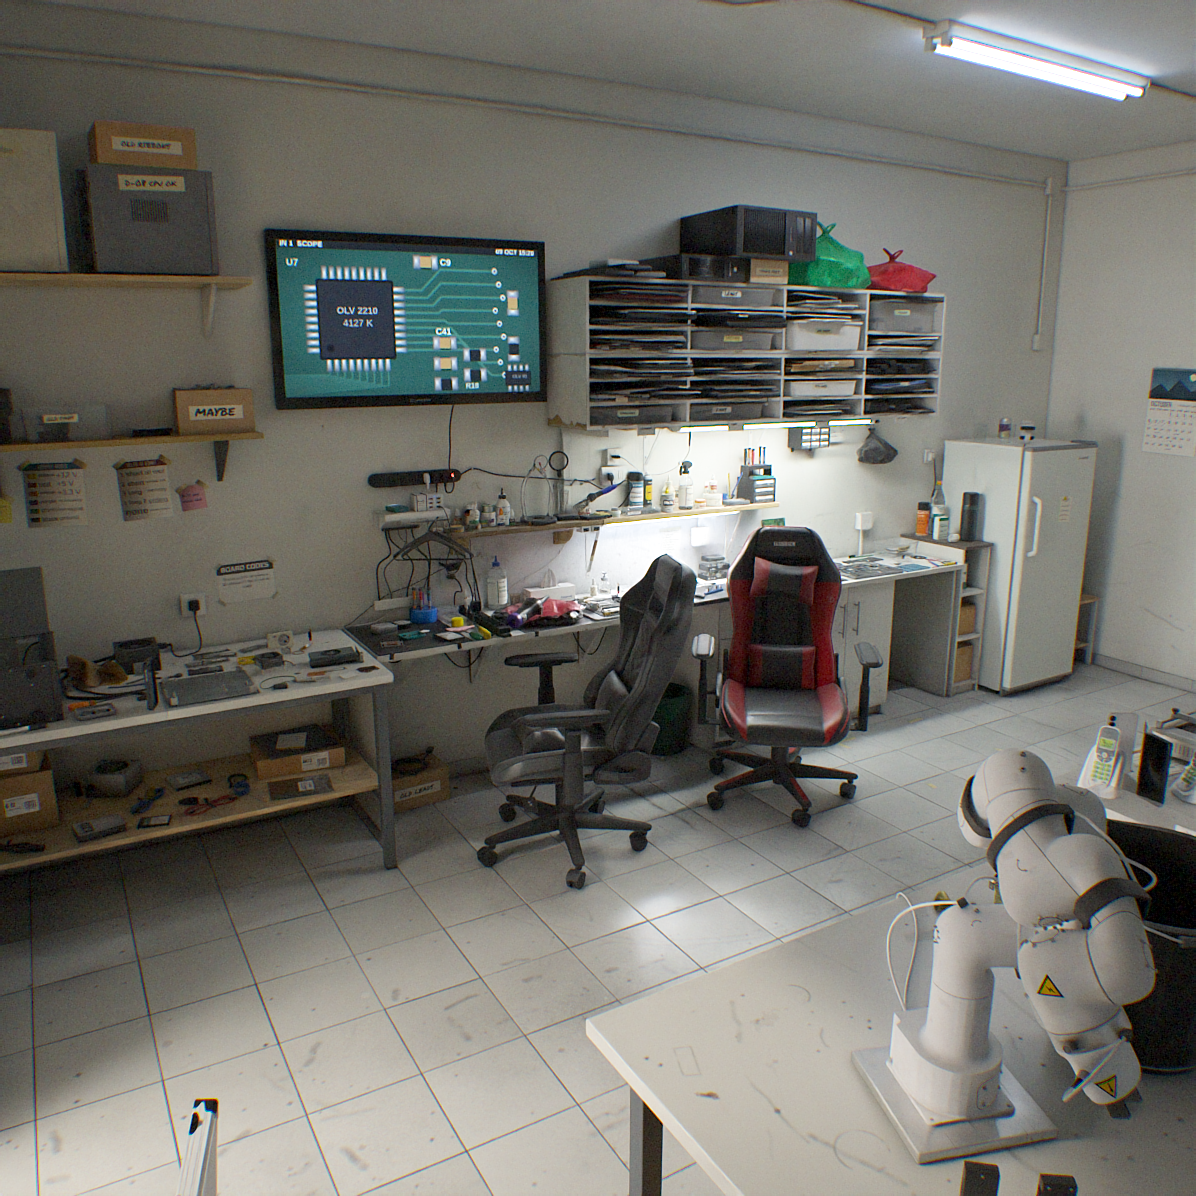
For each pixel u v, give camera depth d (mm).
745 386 4240
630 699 3373
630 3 3101
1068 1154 1208
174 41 3171
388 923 3152
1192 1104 1284
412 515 3788
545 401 4045
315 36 3381
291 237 3447
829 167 4653
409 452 3886
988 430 5617
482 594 4176
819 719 3800
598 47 3552
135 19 3100
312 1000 2762
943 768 4327
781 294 4262
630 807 3977
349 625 3905
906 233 4989
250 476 3593
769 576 4097
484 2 3082
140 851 3610
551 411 4125
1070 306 5634
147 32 3125
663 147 4179
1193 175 4920
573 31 3372
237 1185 2115
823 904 3250
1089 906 929
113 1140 2234
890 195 4883
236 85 3295
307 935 3082
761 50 3584
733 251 3963
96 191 2948
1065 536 5164
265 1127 2286
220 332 3438
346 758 3721
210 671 3325
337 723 3897
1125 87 3758
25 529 3249
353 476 3790
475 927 3131
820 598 4133
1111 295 5405
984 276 5347
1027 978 938
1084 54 3556
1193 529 5170
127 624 3477
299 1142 2241
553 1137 2263
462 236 3813
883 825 3802
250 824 3831
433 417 3906
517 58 3677
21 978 2838
